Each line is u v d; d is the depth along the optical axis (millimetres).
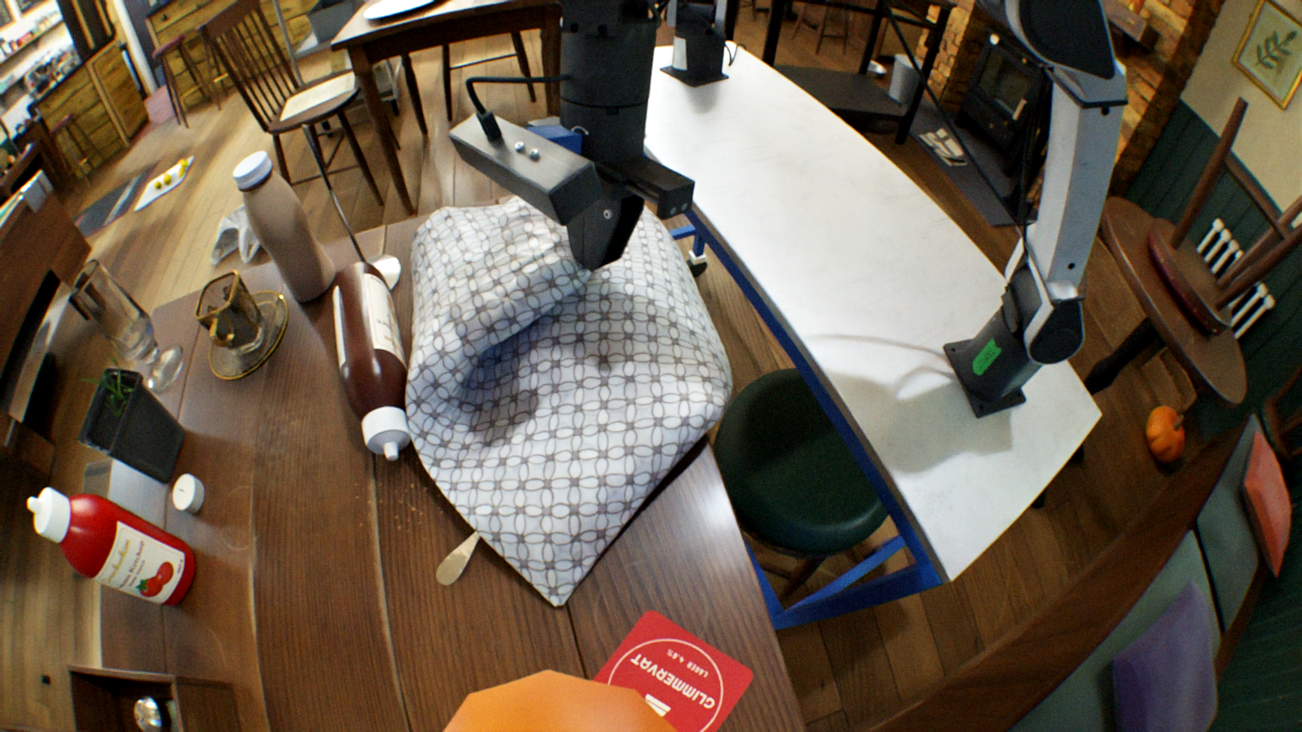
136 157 2313
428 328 367
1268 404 657
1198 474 790
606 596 332
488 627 315
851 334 467
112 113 2159
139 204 1858
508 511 326
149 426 316
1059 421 414
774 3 1414
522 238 394
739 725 279
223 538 326
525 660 304
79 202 2100
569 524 321
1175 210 1164
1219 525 485
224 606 292
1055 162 239
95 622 713
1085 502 1060
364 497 362
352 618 307
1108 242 658
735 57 826
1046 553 990
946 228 573
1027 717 410
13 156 1471
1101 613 578
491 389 403
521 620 320
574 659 306
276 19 2456
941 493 376
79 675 163
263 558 322
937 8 1971
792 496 661
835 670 888
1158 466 1100
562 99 281
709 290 1449
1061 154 226
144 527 250
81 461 1001
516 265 379
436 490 370
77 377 1198
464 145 283
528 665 302
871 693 850
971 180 1906
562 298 379
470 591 329
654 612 325
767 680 297
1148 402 1260
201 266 1526
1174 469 1085
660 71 769
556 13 1141
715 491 377
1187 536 511
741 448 700
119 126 2303
